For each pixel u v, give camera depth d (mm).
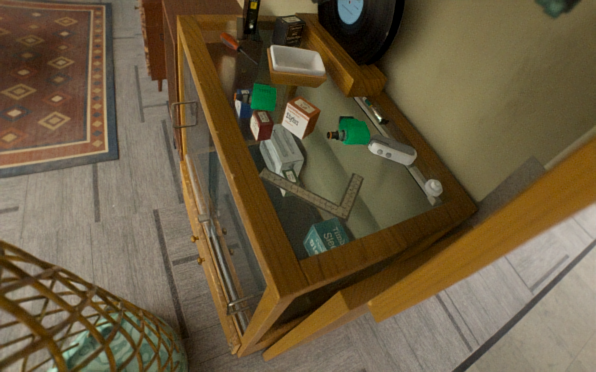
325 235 915
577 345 1465
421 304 1405
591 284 1785
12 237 1095
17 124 1419
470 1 497
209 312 1145
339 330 1234
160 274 1184
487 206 548
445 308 1420
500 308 1494
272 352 922
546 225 177
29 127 1427
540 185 177
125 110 1690
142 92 1821
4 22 1893
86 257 1132
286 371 1077
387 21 569
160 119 1720
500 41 467
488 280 1596
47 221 1172
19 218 1147
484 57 499
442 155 627
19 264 1045
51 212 1200
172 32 904
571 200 162
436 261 270
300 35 739
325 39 726
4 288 261
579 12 367
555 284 1702
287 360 1105
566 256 1894
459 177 598
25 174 1268
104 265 1135
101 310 456
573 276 1789
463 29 522
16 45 1782
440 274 267
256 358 1081
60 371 312
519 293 1590
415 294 302
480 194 559
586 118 382
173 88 1100
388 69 718
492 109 507
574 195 161
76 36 2002
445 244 536
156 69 1694
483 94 516
